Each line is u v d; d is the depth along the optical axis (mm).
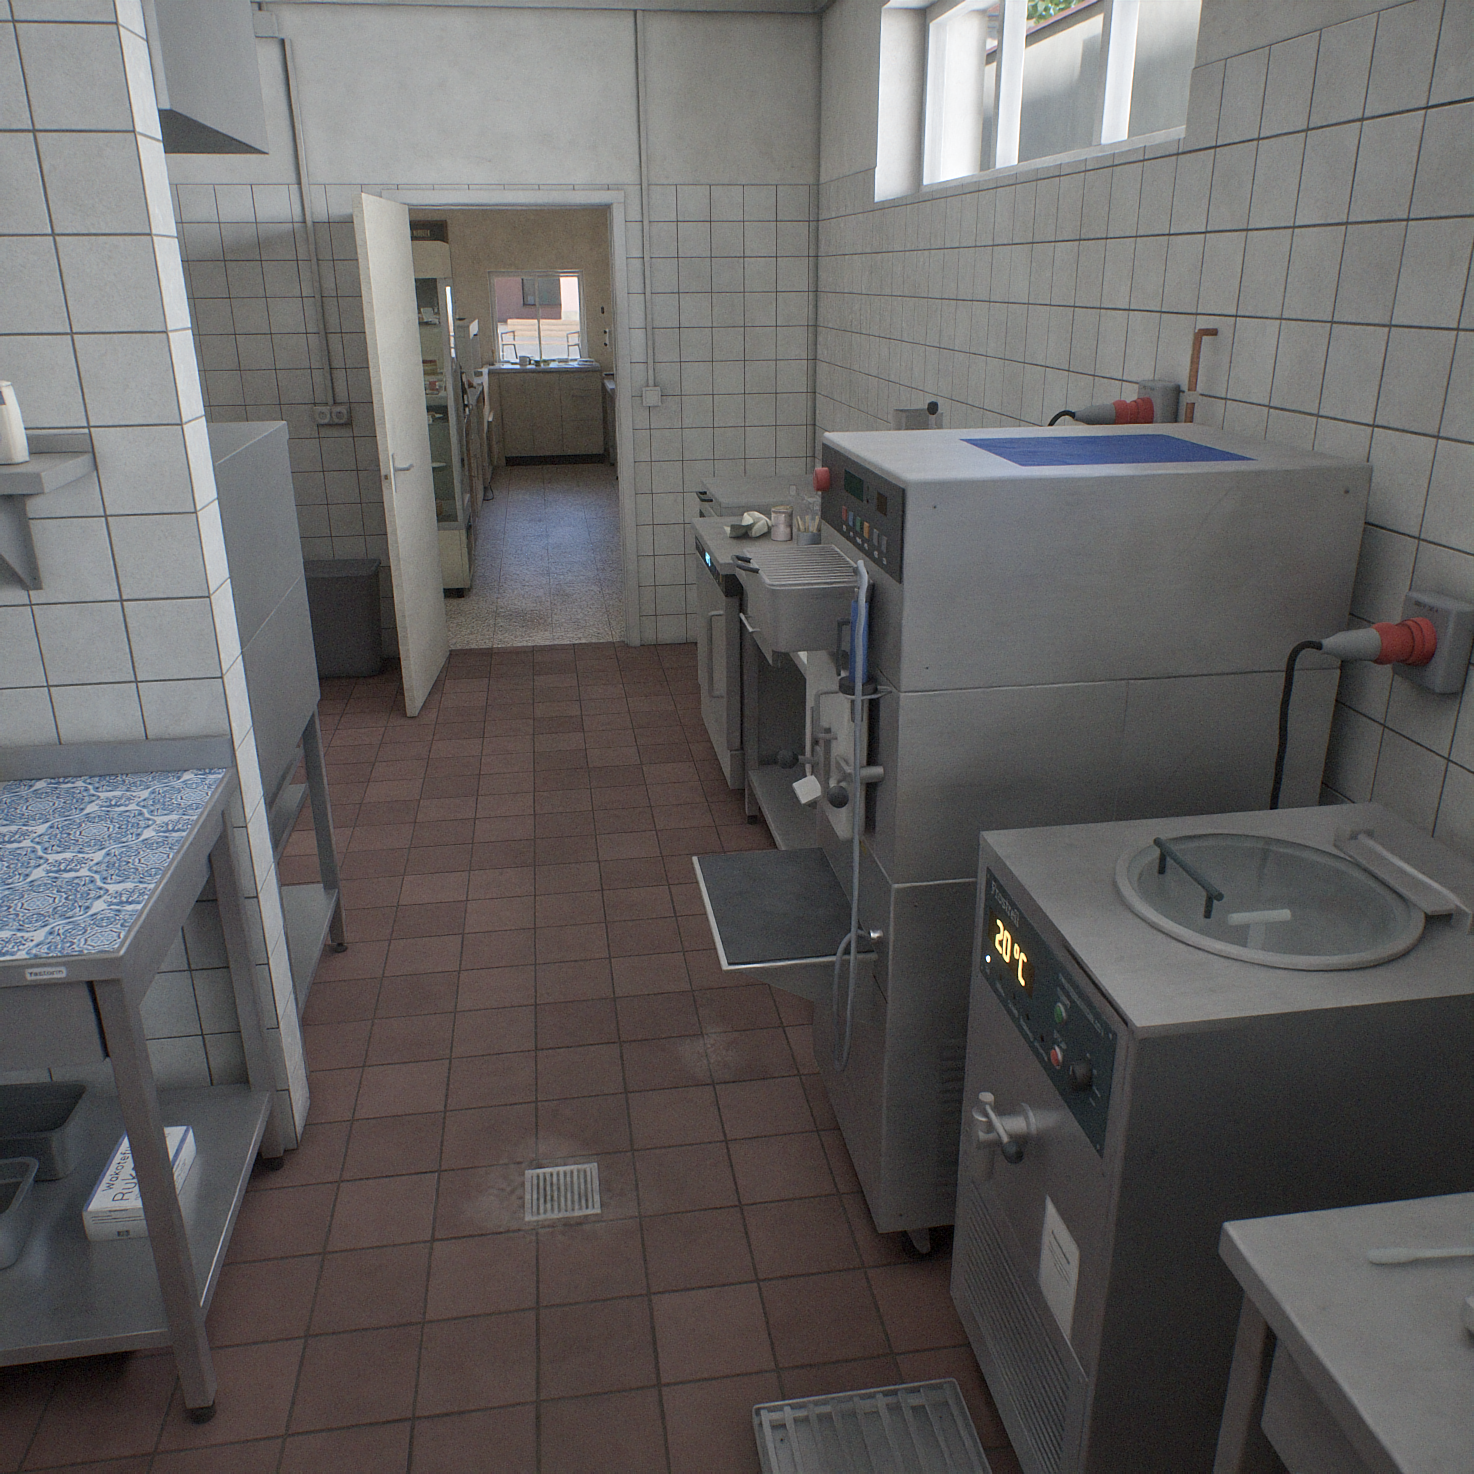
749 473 5976
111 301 2032
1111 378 2849
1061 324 3097
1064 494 1797
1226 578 1883
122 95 1935
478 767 4675
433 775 4604
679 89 5362
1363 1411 994
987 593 1832
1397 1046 1388
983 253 3599
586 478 11254
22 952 1684
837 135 5205
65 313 2028
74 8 1887
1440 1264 1138
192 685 2268
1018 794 1957
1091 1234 1478
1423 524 1863
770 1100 2781
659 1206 2468
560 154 5379
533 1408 2031
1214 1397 1541
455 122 5275
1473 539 1764
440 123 5268
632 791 4446
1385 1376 1023
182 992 2475
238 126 2581
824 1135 2667
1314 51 2049
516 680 5673
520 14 5174
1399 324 1888
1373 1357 1041
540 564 7935
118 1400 2052
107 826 2068
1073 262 3007
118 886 1864
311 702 3075
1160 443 2087
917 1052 2100
